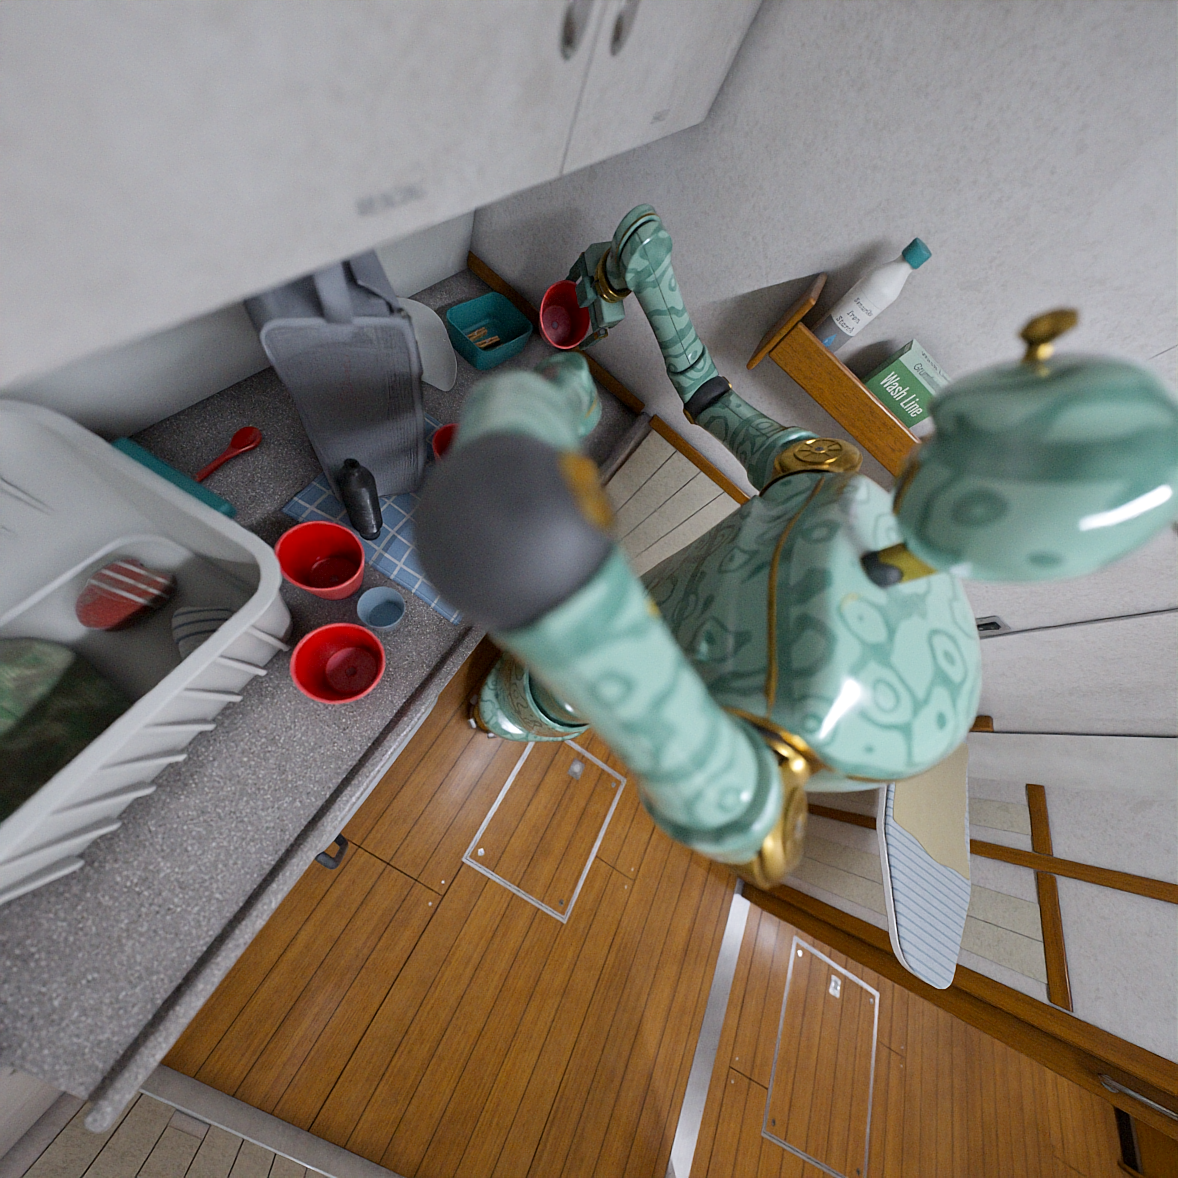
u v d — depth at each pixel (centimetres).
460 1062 112.5
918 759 29.3
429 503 13.1
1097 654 83.1
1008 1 39.1
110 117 12.2
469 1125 109.0
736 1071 141.2
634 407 93.8
